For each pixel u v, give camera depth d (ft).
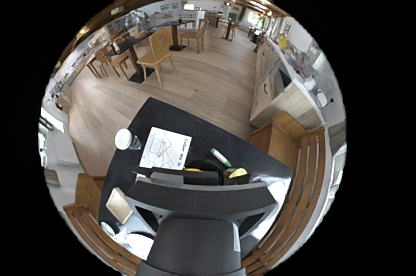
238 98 4.232
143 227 0.734
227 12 6.884
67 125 3.702
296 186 1.340
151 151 1.019
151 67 4.886
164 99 4.106
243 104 4.141
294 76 1.018
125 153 1.007
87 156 3.174
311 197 0.594
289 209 1.105
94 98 4.336
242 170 0.729
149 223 0.184
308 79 0.769
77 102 4.447
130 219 0.751
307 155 1.472
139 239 0.632
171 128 1.108
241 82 4.604
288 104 1.711
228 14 7.762
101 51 2.175
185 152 1.026
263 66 3.352
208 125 1.127
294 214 0.820
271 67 2.375
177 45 5.488
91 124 3.731
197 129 1.110
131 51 2.886
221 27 9.866
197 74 4.630
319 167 0.741
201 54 5.372
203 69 4.786
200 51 5.531
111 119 3.815
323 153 0.710
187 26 7.376
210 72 4.720
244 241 0.652
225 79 4.592
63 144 1.750
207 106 4.030
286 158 1.902
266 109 2.448
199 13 5.012
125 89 4.368
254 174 0.215
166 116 1.151
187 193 0.173
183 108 3.977
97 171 3.022
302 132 1.638
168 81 4.448
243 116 3.950
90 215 1.067
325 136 0.744
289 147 1.997
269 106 2.274
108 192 0.833
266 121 2.875
